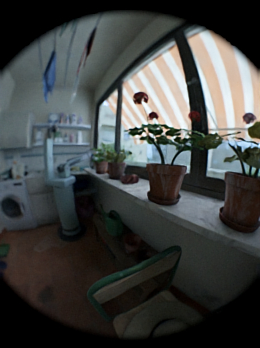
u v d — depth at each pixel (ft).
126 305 1.309
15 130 2.972
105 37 1.780
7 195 2.554
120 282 0.613
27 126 3.372
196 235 1.428
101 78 4.668
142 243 2.437
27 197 3.413
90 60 3.008
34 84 3.278
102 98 5.111
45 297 0.960
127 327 0.422
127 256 1.982
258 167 0.413
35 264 1.824
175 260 0.986
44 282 1.379
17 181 2.946
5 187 2.505
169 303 0.733
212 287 0.884
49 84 1.658
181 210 1.028
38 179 3.672
